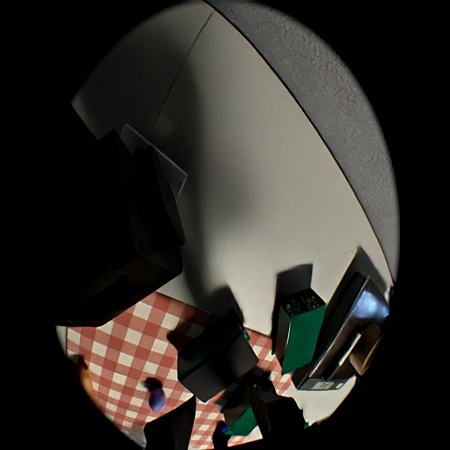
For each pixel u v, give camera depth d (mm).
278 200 258
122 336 257
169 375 304
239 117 212
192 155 211
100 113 172
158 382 303
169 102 188
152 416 331
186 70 183
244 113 212
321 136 262
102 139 76
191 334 287
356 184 288
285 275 303
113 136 76
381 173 208
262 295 302
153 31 161
